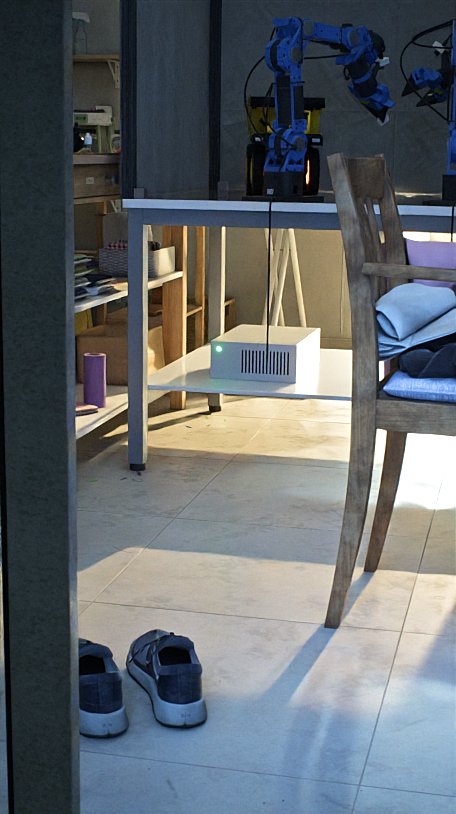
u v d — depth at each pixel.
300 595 2.524
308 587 2.571
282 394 3.387
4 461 1.145
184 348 4.289
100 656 2.029
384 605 2.473
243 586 2.572
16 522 1.152
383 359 2.282
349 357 3.985
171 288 4.236
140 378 3.430
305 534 2.927
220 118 4.157
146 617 2.393
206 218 3.302
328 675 2.138
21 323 1.114
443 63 3.495
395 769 1.812
